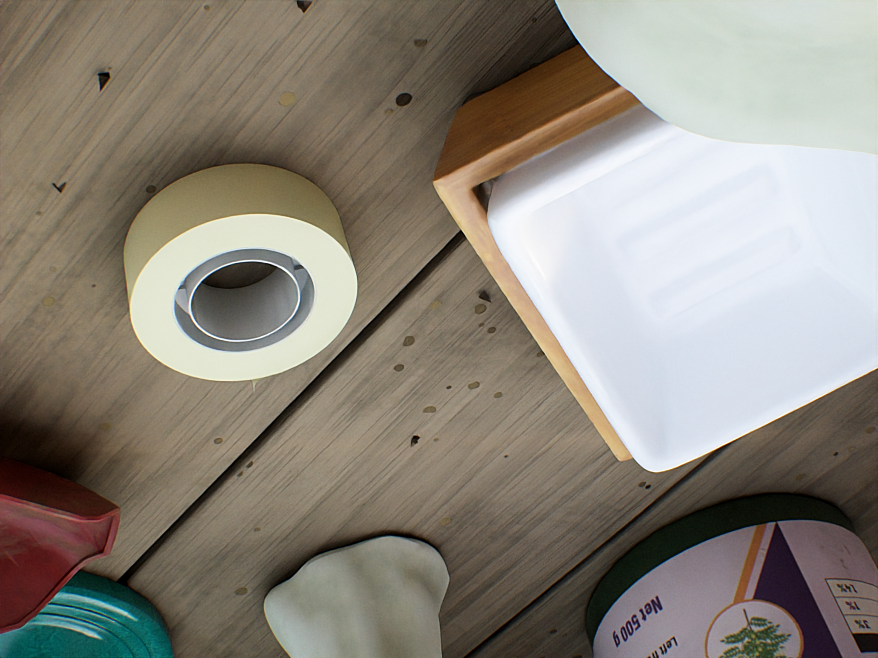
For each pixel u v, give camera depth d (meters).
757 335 0.385
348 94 0.339
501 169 0.317
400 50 0.333
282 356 0.366
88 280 0.359
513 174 0.317
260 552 0.452
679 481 0.483
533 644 0.529
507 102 0.332
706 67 0.104
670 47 0.104
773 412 0.381
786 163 0.354
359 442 0.426
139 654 0.460
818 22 0.091
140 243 0.341
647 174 0.344
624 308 0.372
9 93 0.316
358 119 0.344
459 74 0.342
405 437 0.430
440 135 0.354
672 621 0.472
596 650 0.509
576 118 0.312
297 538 0.452
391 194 0.363
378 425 0.423
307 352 0.367
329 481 0.436
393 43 0.332
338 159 0.351
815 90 0.101
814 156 0.341
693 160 0.346
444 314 0.397
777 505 0.491
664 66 0.106
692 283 0.375
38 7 0.303
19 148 0.327
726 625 0.461
